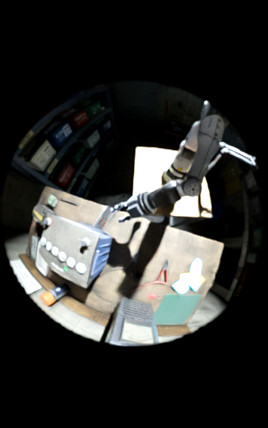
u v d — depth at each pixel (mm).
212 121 86
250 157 177
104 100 1261
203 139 120
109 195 1435
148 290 365
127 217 339
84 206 474
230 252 1001
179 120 1451
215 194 1379
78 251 231
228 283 692
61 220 254
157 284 371
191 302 318
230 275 847
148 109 1350
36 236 423
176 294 347
